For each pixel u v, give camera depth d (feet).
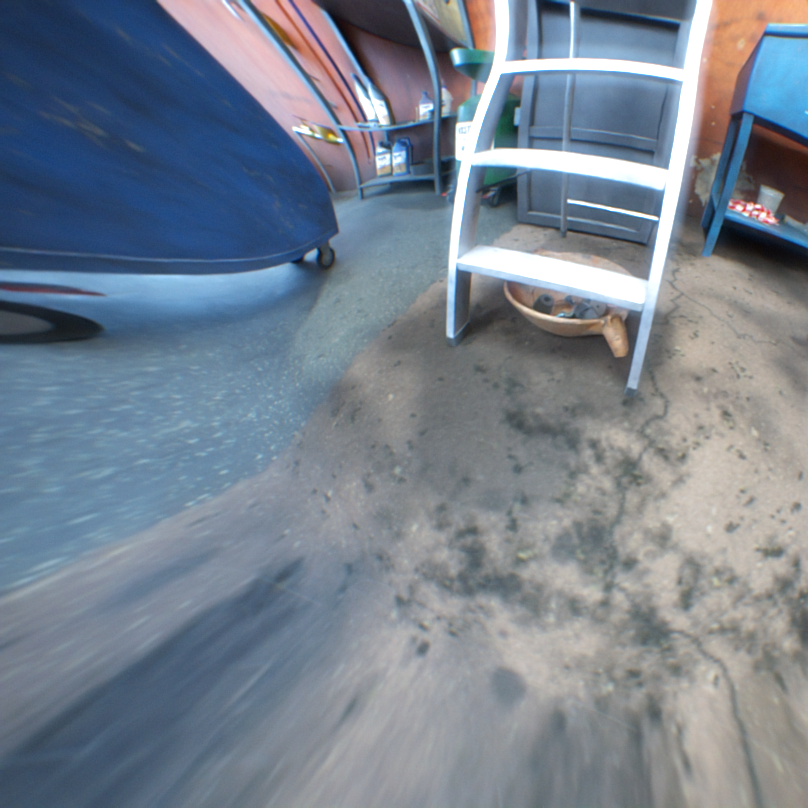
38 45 1.407
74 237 1.446
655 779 0.675
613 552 1.288
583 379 2.025
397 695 0.706
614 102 2.602
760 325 2.850
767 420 1.989
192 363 1.499
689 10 1.237
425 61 3.583
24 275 1.926
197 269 1.622
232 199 1.663
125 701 0.738
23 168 1.392
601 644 0.964
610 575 1.209
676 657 0.921
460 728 0.681
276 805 0.644
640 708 0.751
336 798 0.640
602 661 0.895
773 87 2.034
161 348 1.564
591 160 1.417
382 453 1.409
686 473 1.634
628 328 2.486
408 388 1.747
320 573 0.869
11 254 1.402
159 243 1.544
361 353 1.872
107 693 0.748
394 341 2.010
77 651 0.794
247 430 1.222
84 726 0.727
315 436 1.322
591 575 1.199
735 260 3.971
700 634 1.014
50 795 0.689
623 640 0.988
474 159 1.420
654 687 0.805
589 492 1.487
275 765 0.665
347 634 0.773
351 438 1.410
